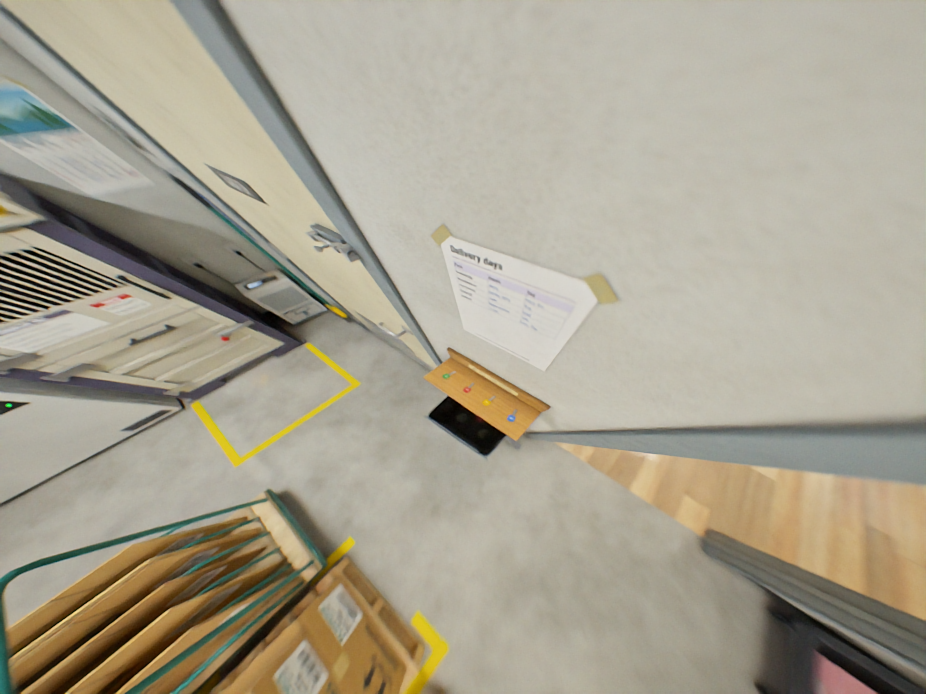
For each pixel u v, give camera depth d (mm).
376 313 1067
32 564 579
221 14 189
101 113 914
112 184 1183
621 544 1216
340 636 857
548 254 203
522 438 1548
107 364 1241
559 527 1258
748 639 1021
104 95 650
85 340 1115
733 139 97
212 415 1632
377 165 236
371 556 1181
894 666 837
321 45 166
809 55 75
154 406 1498
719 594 1106
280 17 167
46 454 1278
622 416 401
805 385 166
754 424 229
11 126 942
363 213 339
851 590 767
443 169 194
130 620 765
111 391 1387
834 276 113
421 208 252
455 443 1526
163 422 1599
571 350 317
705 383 222
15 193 874
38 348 1040
